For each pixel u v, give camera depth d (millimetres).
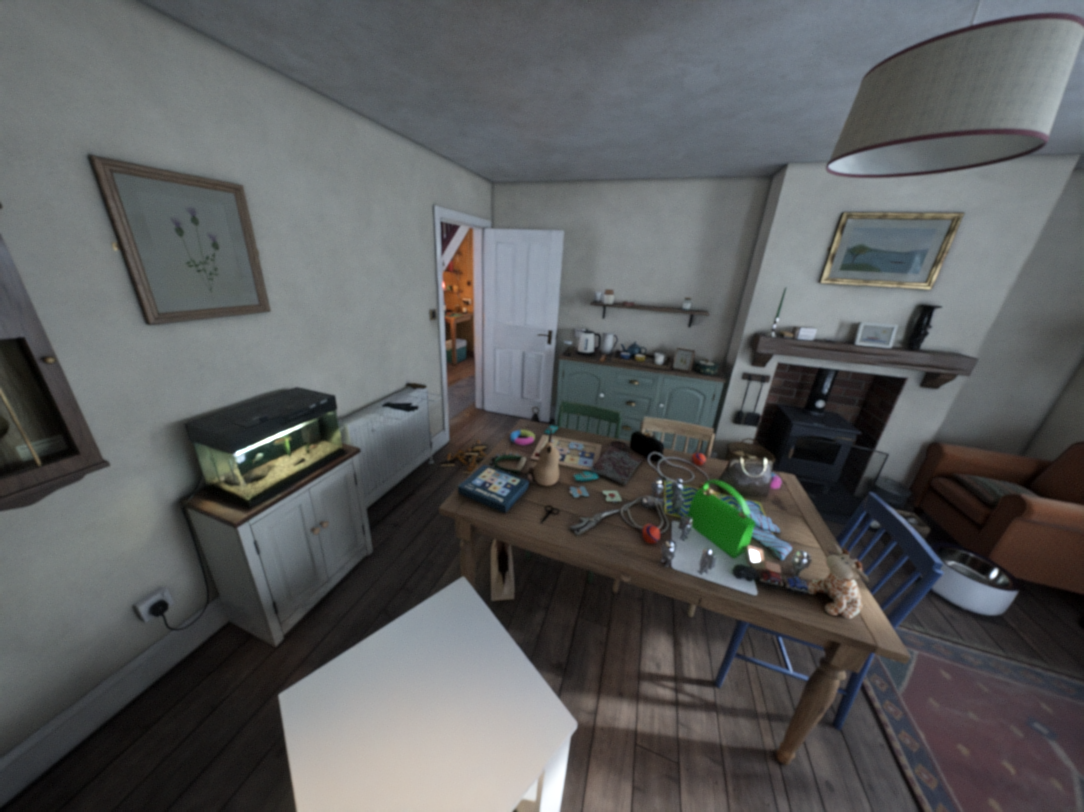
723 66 1251
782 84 1349
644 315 3237
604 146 2160
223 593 1535
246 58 1356
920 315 2249
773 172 2520
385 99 1665
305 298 1743
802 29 1042
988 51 680
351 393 2119
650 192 2911
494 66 1330
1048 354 2405
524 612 1733
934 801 1170
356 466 1807
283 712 917
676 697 1427
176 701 1327
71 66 978
